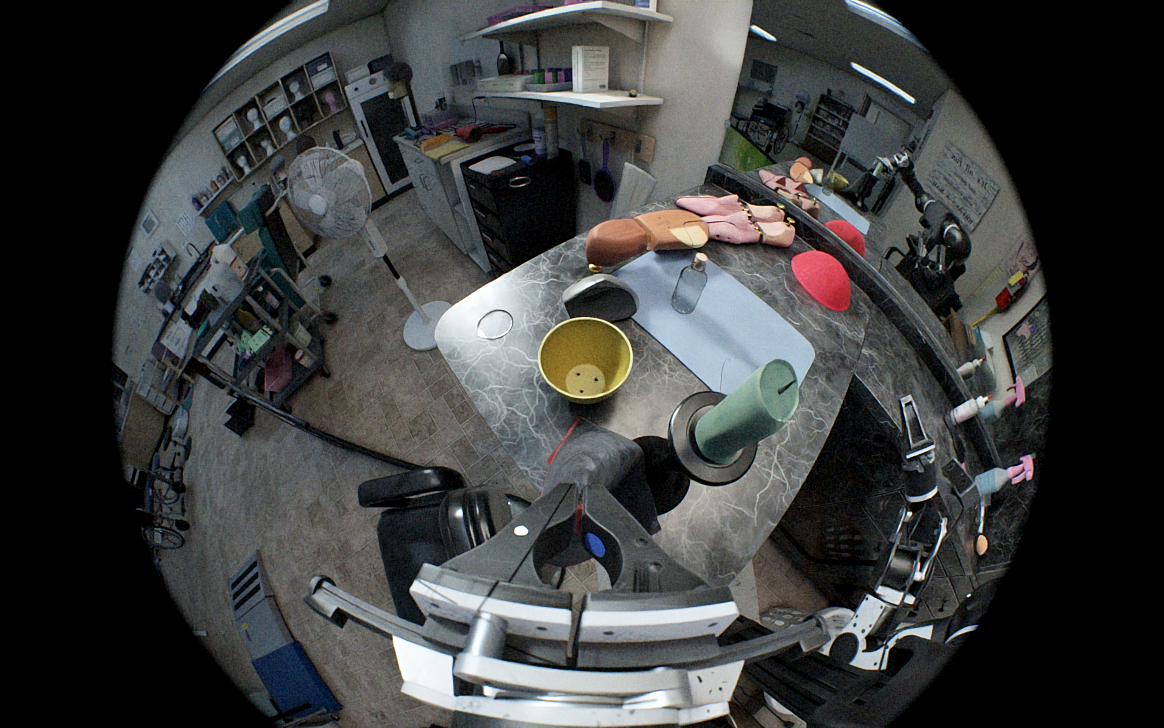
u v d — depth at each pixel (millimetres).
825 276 424
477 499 400
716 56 382
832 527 789
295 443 1204
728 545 265
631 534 95
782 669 159
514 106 1057
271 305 1013
